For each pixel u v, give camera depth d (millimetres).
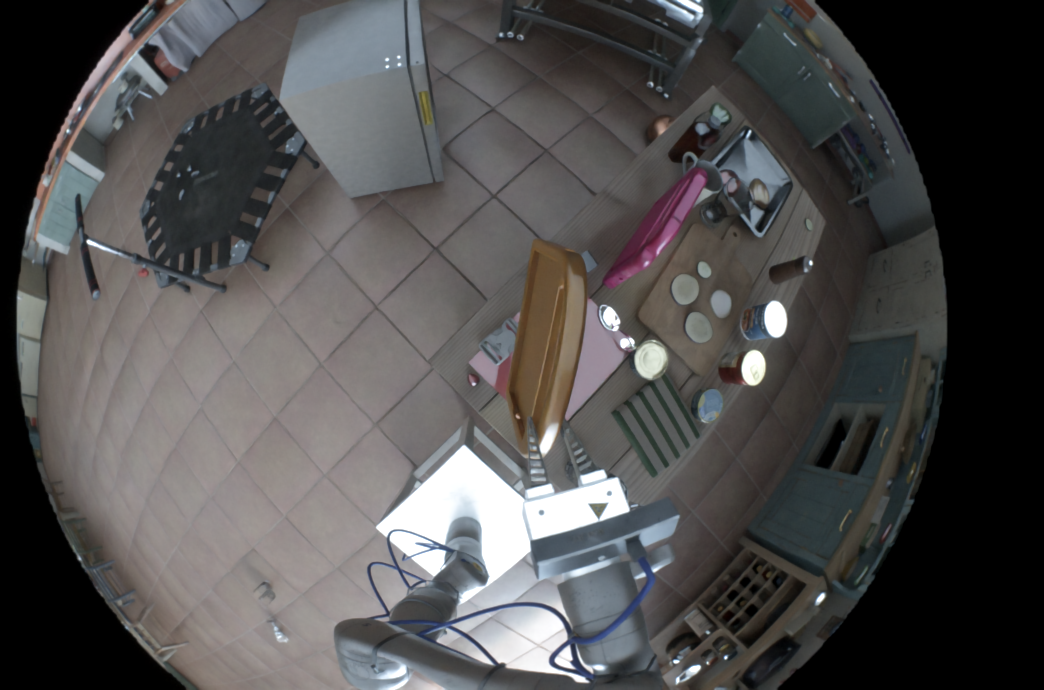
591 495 373
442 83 1855
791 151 1875
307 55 954
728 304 862
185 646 1444
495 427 859
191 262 1492
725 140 937
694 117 941
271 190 1519
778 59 1489
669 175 919
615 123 1844
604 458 855
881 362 1283
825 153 1897
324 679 1526
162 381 1694
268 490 1659
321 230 1774
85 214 1794
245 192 1526
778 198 900
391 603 1613
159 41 1239
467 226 1780
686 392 869
